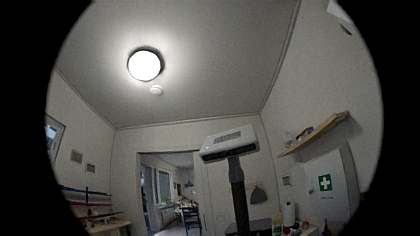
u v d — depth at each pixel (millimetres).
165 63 878
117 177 1212
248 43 798
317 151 604
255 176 1299
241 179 386
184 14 534
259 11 527
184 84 1133
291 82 879
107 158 1265
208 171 1359
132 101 1183
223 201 1155
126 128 1642
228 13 561
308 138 525
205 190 1224
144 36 600
